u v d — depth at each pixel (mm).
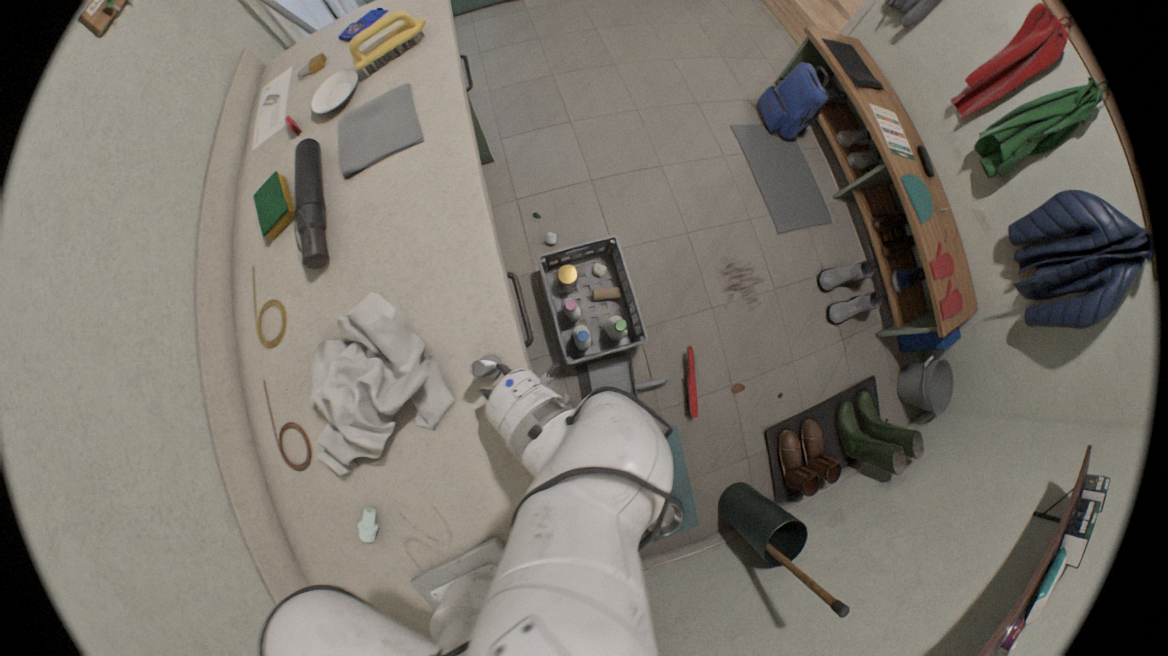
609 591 111
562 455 209
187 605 158
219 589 231
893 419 1306
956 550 458
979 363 916
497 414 345
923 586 448
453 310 443
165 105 230
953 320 885
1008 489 445
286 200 434
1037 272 460
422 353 439
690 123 1418
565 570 120
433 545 417
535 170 1396
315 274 448
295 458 425
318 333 441
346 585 408
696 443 1308
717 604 853
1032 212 426
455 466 427
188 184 335
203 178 374
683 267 1363
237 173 459
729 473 1297
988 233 745
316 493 421
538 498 190
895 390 1319
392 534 418
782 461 1265
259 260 451
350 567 411
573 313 1185
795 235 1377
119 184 170
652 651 91
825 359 1333
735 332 1343
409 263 448
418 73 476
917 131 964
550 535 146
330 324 442
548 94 1430
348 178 460
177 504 229
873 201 1262
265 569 331
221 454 342
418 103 470
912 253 1243
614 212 1381
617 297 1311
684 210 1382
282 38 558
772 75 1456
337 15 1135
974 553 388
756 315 1348
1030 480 370
